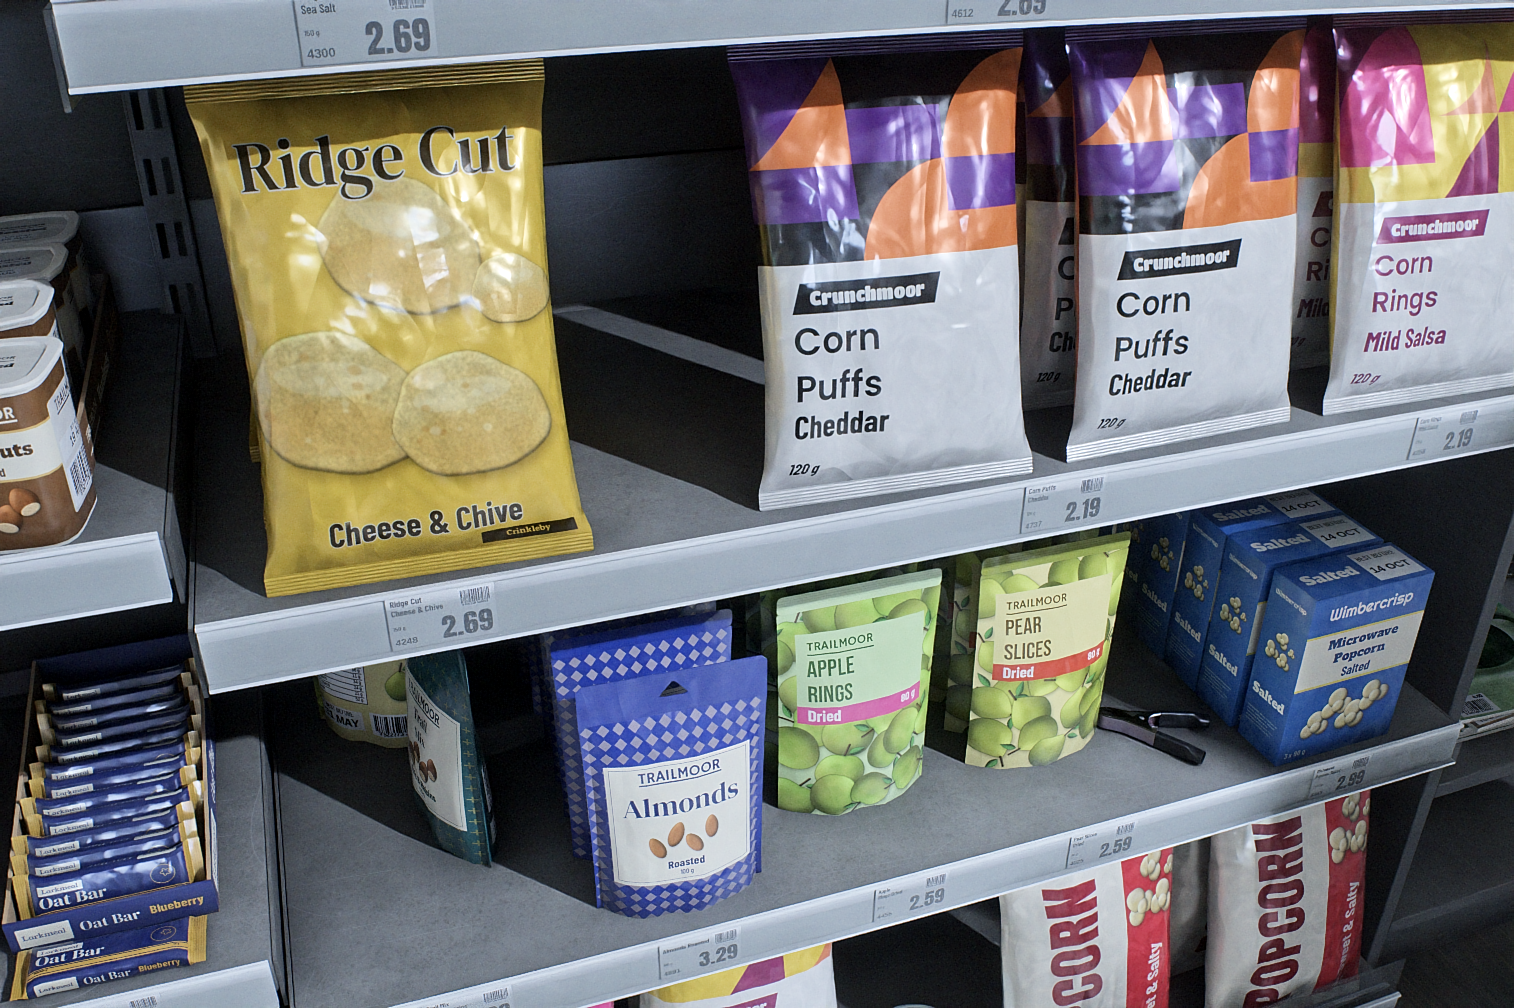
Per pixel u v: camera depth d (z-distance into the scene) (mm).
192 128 1008
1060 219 916
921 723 1096
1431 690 1334
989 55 820
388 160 707
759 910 996
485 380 740
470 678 1247
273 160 694
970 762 1140
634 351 1080
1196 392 902
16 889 917
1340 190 937
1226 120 851
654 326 1127
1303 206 985
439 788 1015
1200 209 855
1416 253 935
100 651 1138
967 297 822
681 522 840
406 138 707
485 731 1179
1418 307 950
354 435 726
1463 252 940
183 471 868
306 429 723
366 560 772
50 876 921
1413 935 1526
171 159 997
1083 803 1098
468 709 959
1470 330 965
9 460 703
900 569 1076
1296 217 901
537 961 952
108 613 1166
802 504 858
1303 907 1226
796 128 784
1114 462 912
